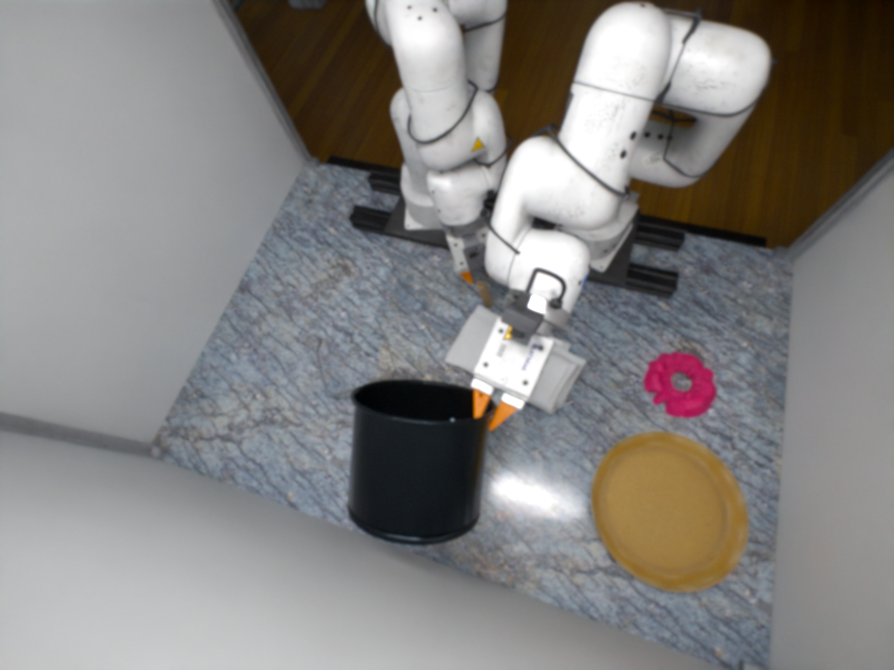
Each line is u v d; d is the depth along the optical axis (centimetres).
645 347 85.6
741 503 71.8
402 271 97.0
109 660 17.6
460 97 54.4
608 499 75.6
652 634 68.5
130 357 78.3
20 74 54.3
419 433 45.4
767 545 71.5
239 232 96.0
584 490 77.0
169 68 72.0
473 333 86.6
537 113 213.1
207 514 50.9
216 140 84.3
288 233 103.8
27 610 19.2
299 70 240.5
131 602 23.2
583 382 84.1
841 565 56.9
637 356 85.1
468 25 61.7
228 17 77.8
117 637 19.5
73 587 22.6
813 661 57.4
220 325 96.2
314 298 96.5
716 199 185.9
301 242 102.5
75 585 22.9
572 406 82.6
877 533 52.7
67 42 58.0
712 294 88.4
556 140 45.1
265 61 245.4
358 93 229.6
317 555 49.0
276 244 102.9
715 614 68.7
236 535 45.6
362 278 97.3
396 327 92.1
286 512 73.1
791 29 218.2
